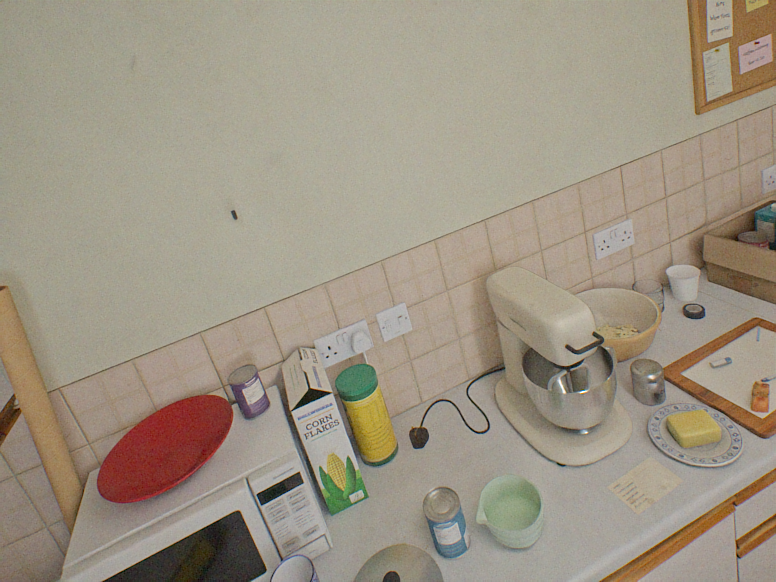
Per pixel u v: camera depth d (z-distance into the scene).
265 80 1.075
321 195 1.167
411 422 1.313
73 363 1.067
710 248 1.481
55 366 1.057
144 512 0.918
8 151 0.951
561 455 1.059
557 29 1.279
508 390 1.278
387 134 1.189
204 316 1.137
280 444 0.992
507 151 1.305
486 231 1.327
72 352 1.062
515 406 1.219
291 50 1.079
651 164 1.464
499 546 0.941
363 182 1.194
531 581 0.868
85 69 0.964
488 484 0.996
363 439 1.176
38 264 1.007
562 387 1.192
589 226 1.437
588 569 0.863
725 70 1.476
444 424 1.274
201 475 0.970
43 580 1.135
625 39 1.352
